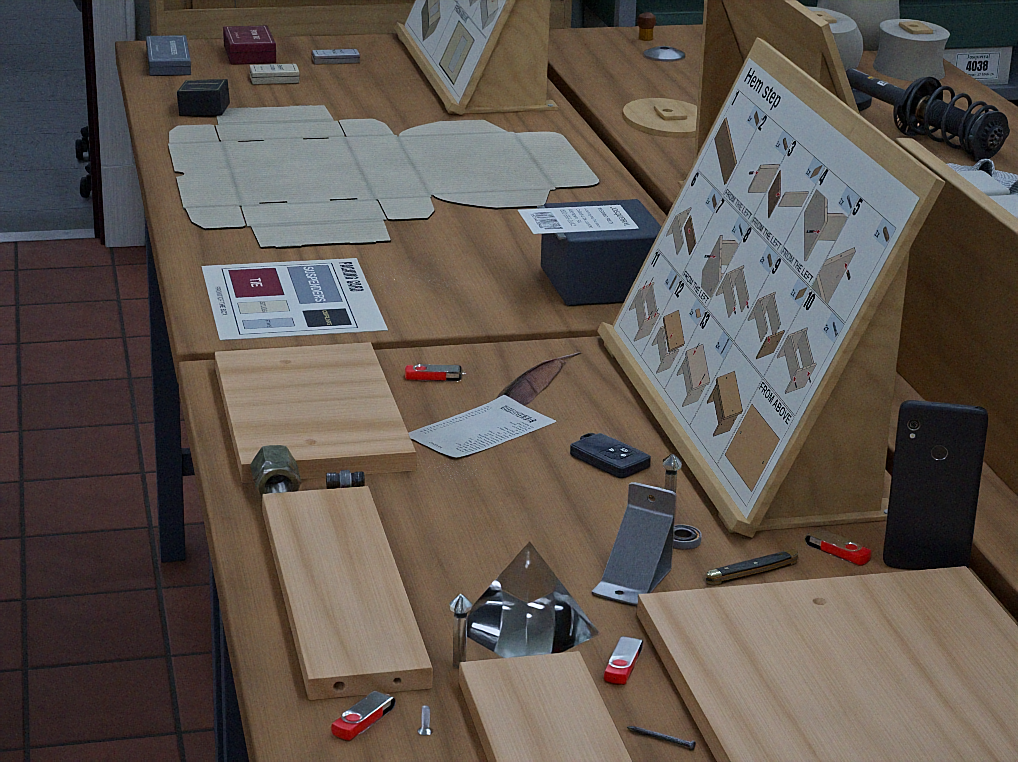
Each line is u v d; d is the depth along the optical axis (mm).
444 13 3029
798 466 1750
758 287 1856
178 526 3404
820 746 1432
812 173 1833
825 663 1530
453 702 1502
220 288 2227
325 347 2044
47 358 4174
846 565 1705
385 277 2271
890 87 2807
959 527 1677
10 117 5648
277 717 1479
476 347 2100
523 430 1923
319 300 2203
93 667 3127
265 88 2928
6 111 5698
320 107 2841
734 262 1915
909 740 1441
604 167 2643
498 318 2172
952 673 1523
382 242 2370
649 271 2080
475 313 2183
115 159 4688
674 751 1453
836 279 1734
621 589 1652
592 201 2290
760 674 1514
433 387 2007
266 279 2254
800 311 1772
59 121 5628
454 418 1943
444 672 1539
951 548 1685
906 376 2048
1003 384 1840
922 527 1682
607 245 2188
